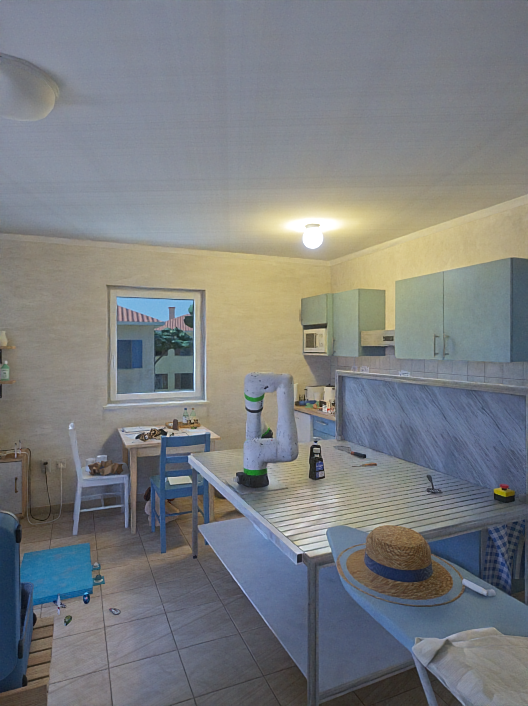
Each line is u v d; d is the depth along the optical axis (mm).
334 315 4567
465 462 2567
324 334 4646
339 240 4163
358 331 4185
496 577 2671
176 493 3370
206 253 4618
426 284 3367
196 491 3202
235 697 1936
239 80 1654
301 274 5079
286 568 2608
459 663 870
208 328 4652
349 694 1952
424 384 2806
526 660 912
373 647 1924
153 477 3643
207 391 4652
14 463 3632
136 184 2717
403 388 3036
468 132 2059
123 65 1565
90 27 1379
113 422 4286
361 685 1752
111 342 4348
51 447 4075
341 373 3665
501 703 778
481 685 818
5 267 3921
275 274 4951
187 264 4560
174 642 2296
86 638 2328
